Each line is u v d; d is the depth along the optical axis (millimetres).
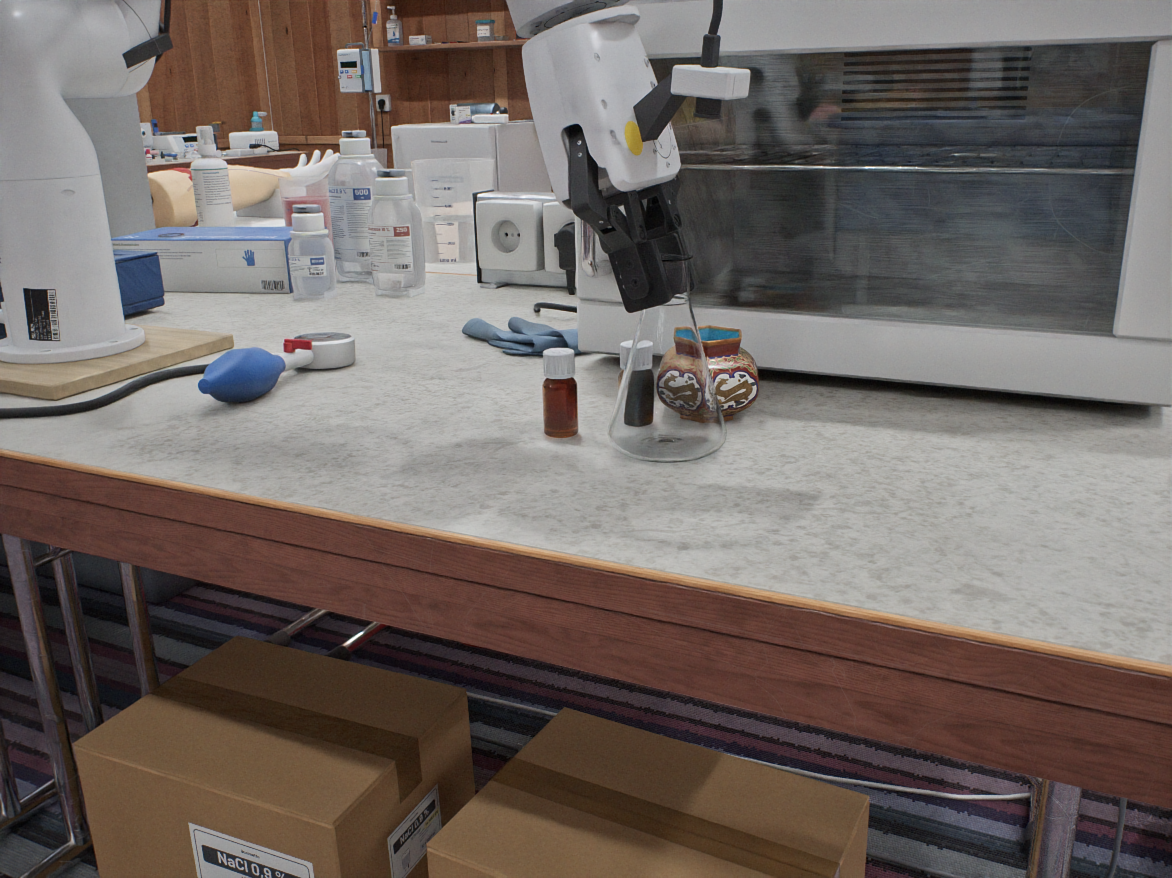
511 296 1240
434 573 581
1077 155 906
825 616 483
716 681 523
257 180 2039
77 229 899
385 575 600
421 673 1837
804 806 1102
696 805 1107
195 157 4448
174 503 657
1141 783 444
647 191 671
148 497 667
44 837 1443
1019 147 1014
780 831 1066
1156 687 427
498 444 713
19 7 835
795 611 489
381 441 724
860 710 493
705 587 506
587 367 910
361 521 592
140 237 1312
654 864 1023
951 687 469
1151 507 584
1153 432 710
